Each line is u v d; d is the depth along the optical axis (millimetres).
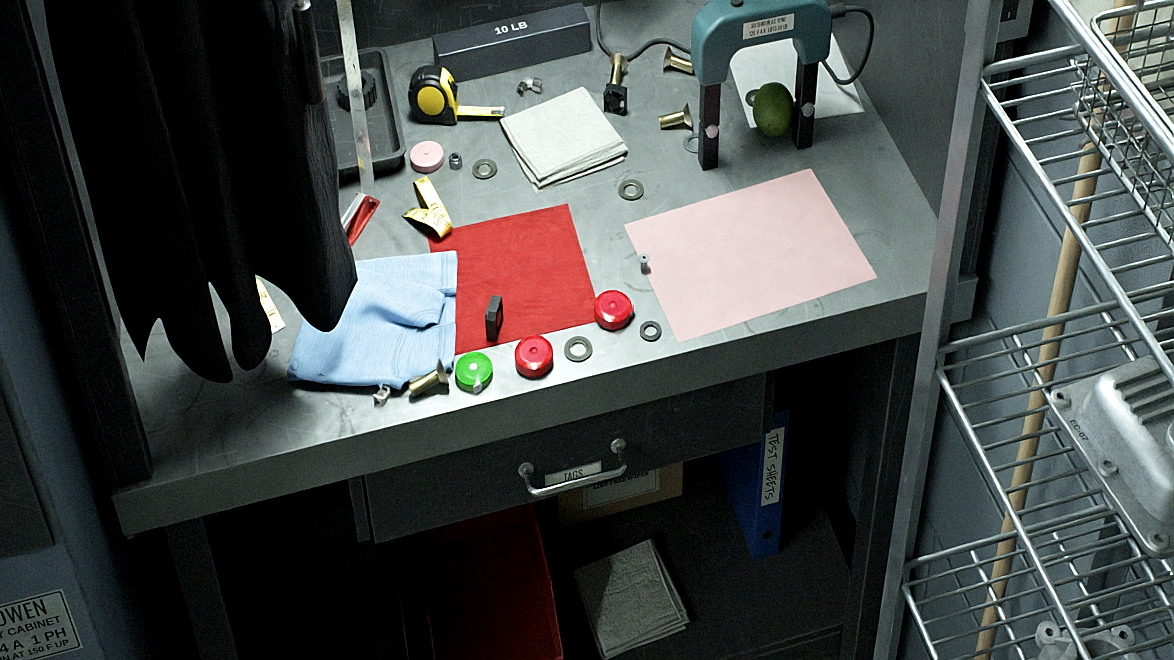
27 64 1335
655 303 1831
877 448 2071
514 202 1966
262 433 1698
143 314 1676
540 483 1845
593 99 2116
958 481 2086
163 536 2106
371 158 1984
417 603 2396
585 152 2013
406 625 2368
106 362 1547
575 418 1785
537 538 2342
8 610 1497
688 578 2420
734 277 1860
